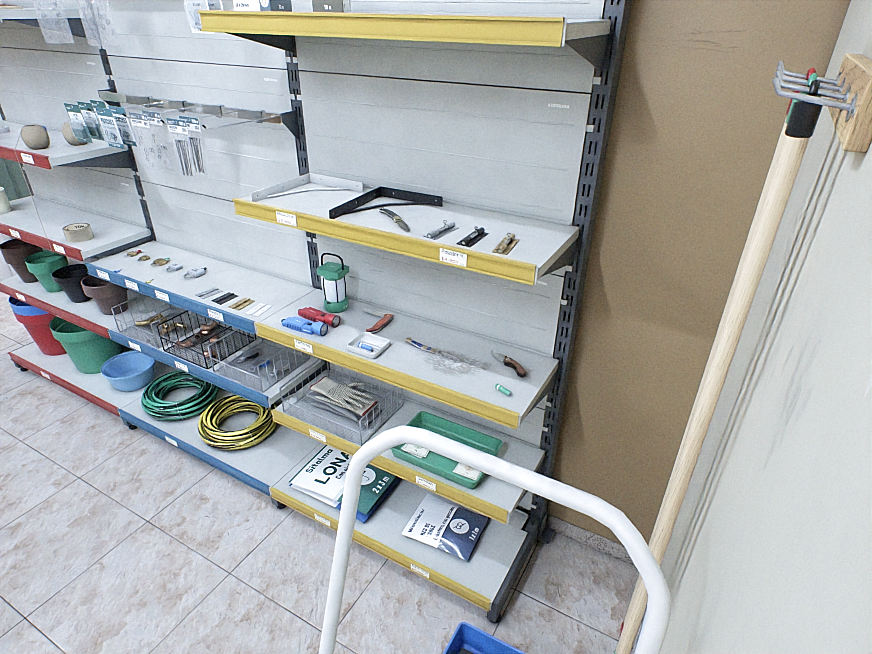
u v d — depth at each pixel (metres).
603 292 1.501
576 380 1.673
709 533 0.736
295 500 1.955
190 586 1.806
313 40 1.505
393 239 1.292
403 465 1.672
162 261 2.097
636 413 1.619
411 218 1.403
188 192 2.066
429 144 1.468
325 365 2.121
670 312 1.432
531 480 0.582
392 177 1.575
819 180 0.700
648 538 1.807
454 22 0.998
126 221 2.353
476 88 1.337
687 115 1.215
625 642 1.034
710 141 1.215
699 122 1.210
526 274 1.155
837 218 0.503
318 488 1.946
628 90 1.252
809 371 0.429
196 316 2.366
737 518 0.554
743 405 0.786
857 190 0.453
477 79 1.325
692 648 0.590
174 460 2.303
